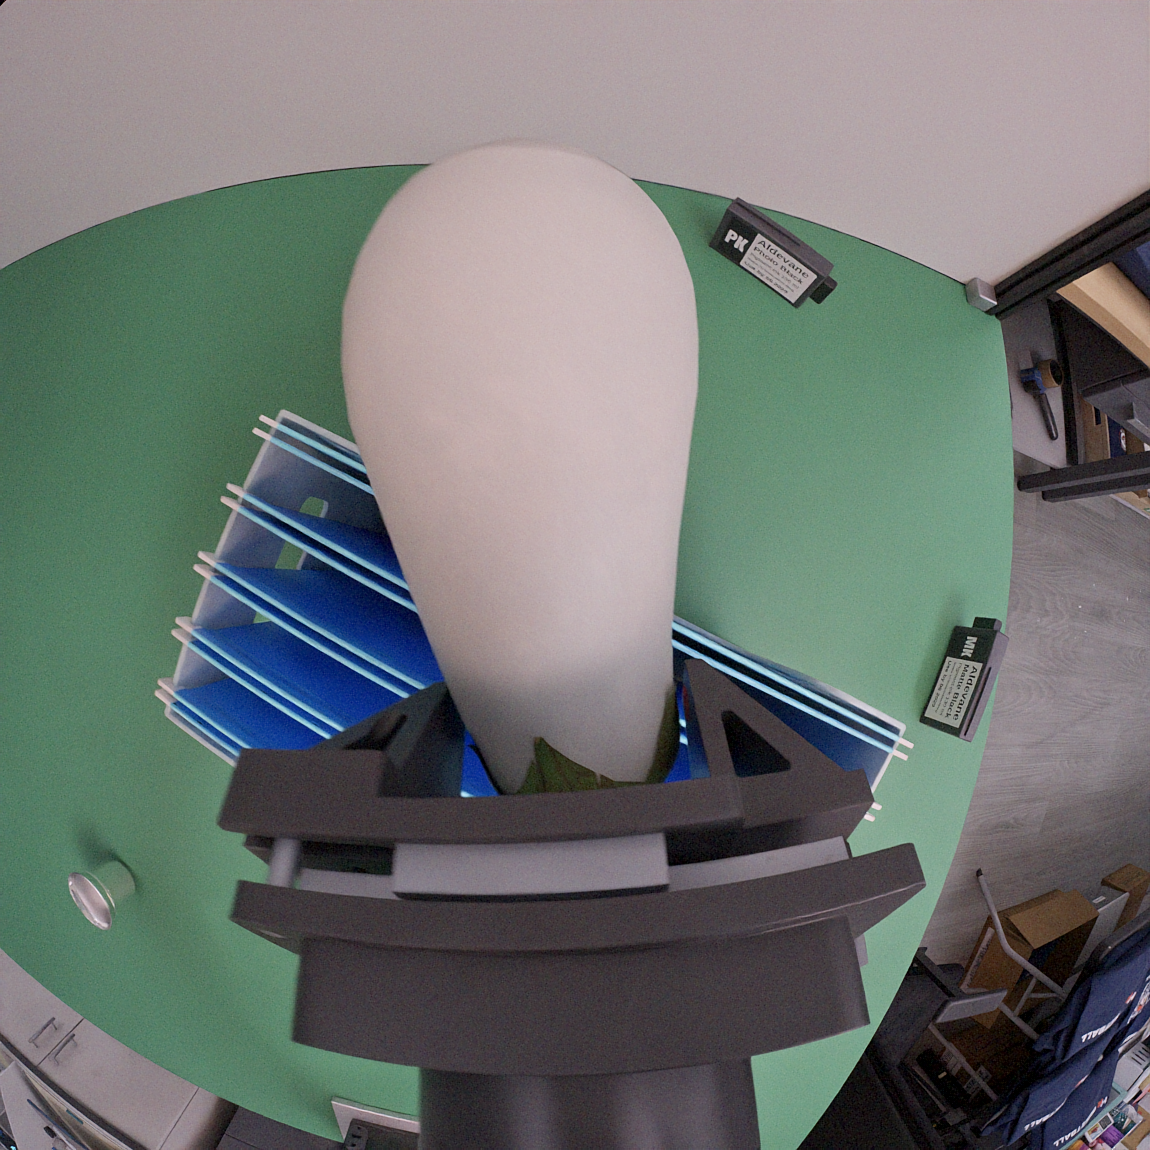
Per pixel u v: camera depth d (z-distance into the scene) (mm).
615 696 107
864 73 240
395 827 75
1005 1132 477
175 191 404
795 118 319
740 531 460
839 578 466
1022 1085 579
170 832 429
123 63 164
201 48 198
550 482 87
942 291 474
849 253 467
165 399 427
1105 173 197
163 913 427
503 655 101
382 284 79
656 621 110
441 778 113
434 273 74
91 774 421
